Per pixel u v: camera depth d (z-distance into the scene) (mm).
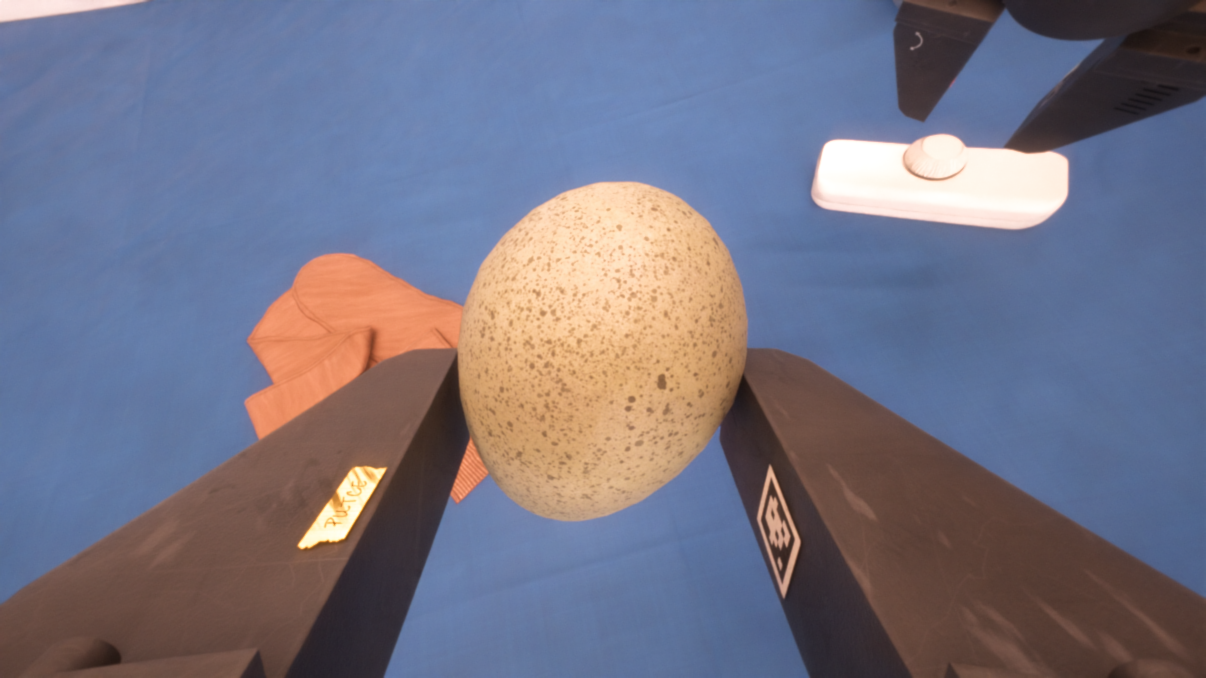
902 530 70
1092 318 326
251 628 60
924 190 353
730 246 382
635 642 281
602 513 108
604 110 463
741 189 403
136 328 422
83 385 404
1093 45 413
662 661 276
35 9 616
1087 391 308
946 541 69
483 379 94
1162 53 212
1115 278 335
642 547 300
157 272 445
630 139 443
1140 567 68
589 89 477
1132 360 313
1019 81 409
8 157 527
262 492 78
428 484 97
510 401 91
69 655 53
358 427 92
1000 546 69
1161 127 375
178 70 563
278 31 575
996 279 343
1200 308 322
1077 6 198
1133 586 65
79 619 63
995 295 339
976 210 349
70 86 567
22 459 383
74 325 430
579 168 437
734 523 299
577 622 288
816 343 340
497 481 110
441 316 385
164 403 388
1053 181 343
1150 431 297
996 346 325
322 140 494
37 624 63
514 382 89
